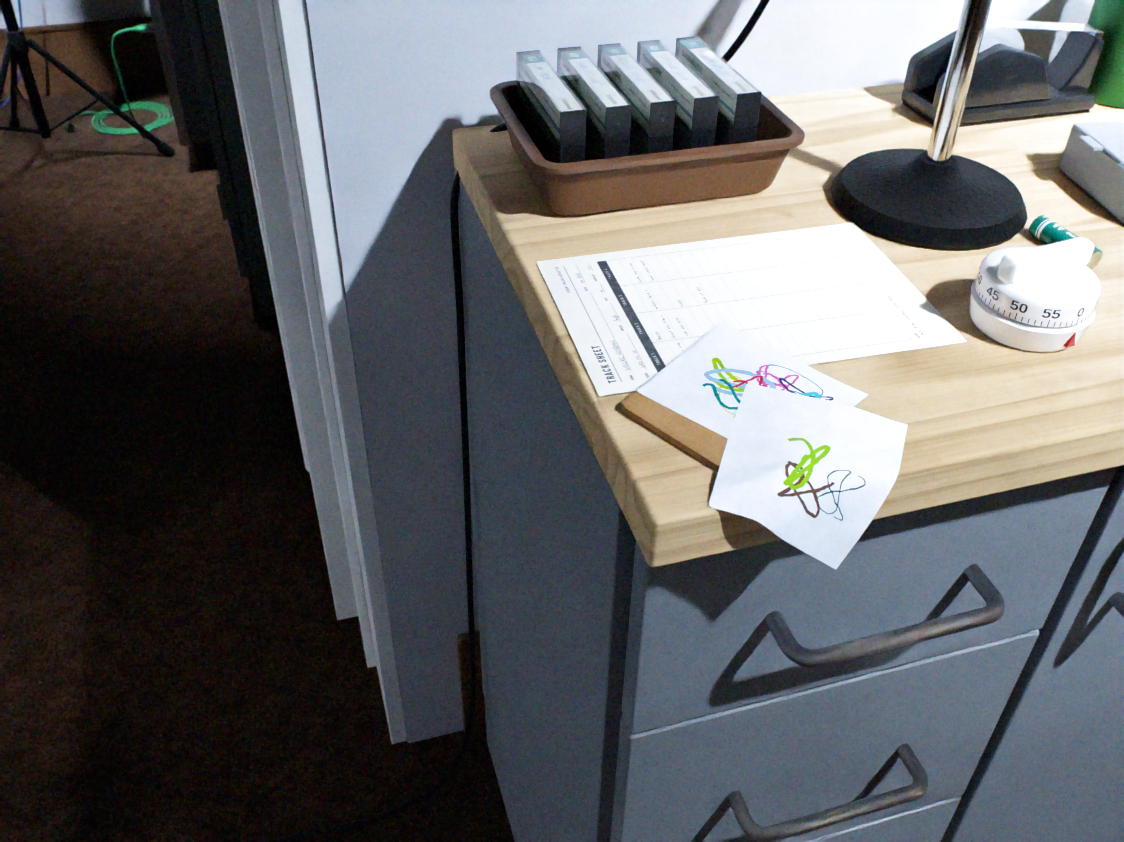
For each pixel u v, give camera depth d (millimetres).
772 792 716
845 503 493
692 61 735
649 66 735
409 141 810
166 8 2245
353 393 946
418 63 774
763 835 675
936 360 570
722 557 539
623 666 607
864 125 817
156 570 1504
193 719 1310
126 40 2812
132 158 2551
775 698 644
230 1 902
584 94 693
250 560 1523
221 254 2200
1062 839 940
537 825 990
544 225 680
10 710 1314
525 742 972
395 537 1067
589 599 617
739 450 501
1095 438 529
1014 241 676
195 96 2376
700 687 608
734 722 643
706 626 572
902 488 506
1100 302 621
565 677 730
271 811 1215
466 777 1255
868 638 569
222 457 1698
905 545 581
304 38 743
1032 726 774
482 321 809
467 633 1187
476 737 1298
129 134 2659
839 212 703
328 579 1497
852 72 888
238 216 1882
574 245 661
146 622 1429
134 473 1664
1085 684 757
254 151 990
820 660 559
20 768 1250
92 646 1395
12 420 1760
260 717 1314
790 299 614
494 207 699
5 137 2633
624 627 584
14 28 2305
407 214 848
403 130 803
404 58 769
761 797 715
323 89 765
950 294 624
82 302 2047
